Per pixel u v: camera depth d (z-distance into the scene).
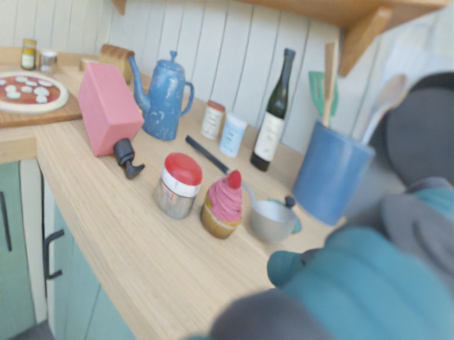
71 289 0.288
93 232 0.185
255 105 0.471
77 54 0.938
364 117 0.215
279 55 0.403
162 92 0.413
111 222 0.202
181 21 0.690
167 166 0.228
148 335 0.109
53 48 0.857
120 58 0.669
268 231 0.167
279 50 0.402
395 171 0.136
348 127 0.245
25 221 0.375
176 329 0.104
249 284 0.132
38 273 0.451
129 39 0.932
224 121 0.547
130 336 0.154
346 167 0.166
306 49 0.335
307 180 0.233
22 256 0.394
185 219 0.221
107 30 1.043
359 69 0.223
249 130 0.476
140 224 0.206
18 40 0.733
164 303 0.124
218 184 0.212
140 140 0.405
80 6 0.889
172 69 0.403
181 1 0.682
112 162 0.312
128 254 0.168
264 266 0.148
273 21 0.410
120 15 0.981
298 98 0.359
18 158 0.309
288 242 0.173
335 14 0.233
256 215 0.190
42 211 1.067
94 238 0.178
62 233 0.286
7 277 0.374
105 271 0.158
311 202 0.214
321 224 0.191
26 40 0.657
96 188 0.248
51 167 0.264
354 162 0.156
